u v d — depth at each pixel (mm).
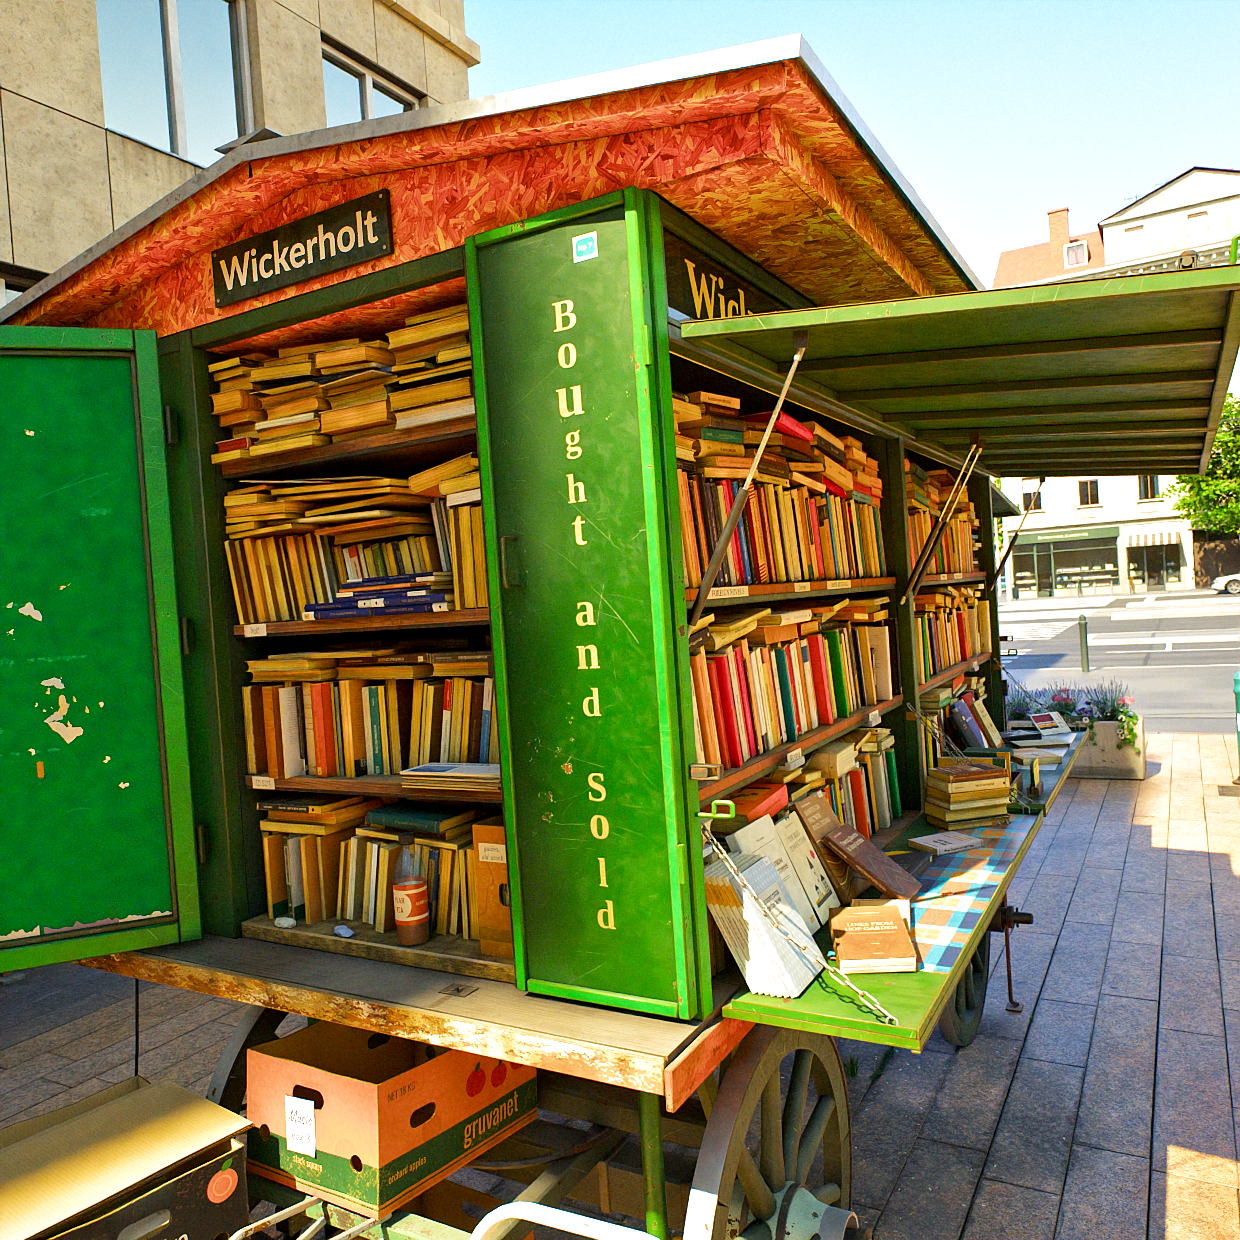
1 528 2000
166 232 1928
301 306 1936
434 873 1960
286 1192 2006
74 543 2045
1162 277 1219
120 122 6946
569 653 1627
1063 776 3176
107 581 2066
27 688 2014
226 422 2145
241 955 2026
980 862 2296
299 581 2151
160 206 1901
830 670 2402
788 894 1760
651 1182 2002
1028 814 2720
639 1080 1465
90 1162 1854
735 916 1649
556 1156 2116
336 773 2083
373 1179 1856
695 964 1566
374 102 9214
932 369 1895
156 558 2076
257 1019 2464
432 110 1556
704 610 2431
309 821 2129
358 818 2139
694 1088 1498
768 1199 1968
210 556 2122
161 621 2079
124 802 2074
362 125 1631
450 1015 1658
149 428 2073
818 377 2010
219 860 2144
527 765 1682
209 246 2063
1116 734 8006
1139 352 1696
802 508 2250
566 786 1643
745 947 1644
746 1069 1911
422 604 1863
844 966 1694
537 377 1631
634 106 1399
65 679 2038
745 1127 1870
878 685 2739
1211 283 1194
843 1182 2344
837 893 2061
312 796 2187
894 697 2805
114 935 2045
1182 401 2178
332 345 2016
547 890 1674
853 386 2109
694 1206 1748
